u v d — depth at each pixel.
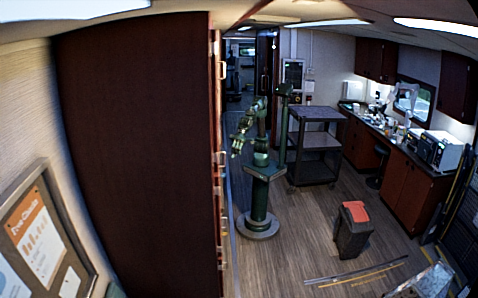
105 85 0.731
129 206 0.927
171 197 0.915
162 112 0.782
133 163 0.851
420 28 1.093
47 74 0.639
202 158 0.856
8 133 0.461
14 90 0.474
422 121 2.663
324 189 3.404
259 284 2.021
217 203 0.969
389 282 1.803
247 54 8.883
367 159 3.643
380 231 2.502
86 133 0.793
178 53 0.709
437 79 2.243
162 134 0.813
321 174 3.404
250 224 2.619
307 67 3.989
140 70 0.722
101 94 0.742
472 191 1.600
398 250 2.165
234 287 1.994
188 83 0.750
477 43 0.707
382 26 1.585
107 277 1.009
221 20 1.037
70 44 0.658
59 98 0.731
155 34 0.679
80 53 0.676
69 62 0.683
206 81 0.751
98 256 0.965
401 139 2.552
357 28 2.260
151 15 0.661
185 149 0.839
